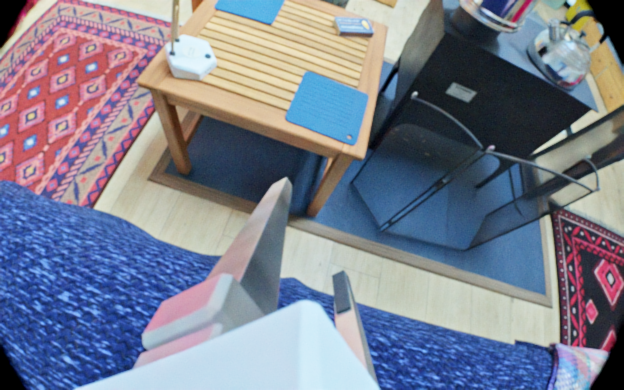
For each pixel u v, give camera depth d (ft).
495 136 3.328
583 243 4.311
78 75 3.697
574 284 3.924
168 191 3.310
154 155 3.459
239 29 2.555
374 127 4.323
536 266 3.888
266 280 0.240
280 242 0.317
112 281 1.030
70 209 1.315
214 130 3.739
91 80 3.705
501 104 2.938
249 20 2.635
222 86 2.234
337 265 3.351
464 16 2.401
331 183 2.742
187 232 3.162
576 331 3.596
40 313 0.897
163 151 3.478
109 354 0.902
